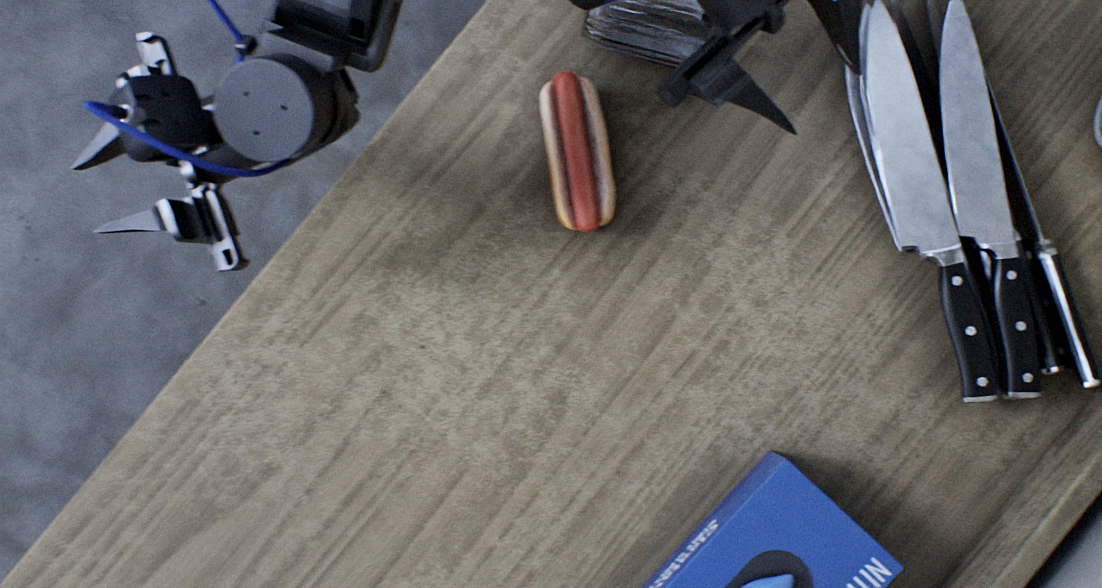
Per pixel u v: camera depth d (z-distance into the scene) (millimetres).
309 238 909
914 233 872
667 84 743
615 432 904
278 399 905
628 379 905
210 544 900
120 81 748
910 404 905
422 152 912
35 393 1782
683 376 906
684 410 905
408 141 912
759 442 904
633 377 905
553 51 915
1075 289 908
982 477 903
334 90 697
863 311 908
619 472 903
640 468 903
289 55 682
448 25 1803
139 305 1787
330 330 907
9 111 1798
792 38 915
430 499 902
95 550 900
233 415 904
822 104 913
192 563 900
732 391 905
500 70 914
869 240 910
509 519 901
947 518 902
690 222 910
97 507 901
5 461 1778
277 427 904
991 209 876
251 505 902
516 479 903
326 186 1794
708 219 910
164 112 675
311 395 905
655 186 911
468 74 914
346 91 729
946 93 880
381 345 906
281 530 901
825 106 913
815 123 913
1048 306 890
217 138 732
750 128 913
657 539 901
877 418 905
